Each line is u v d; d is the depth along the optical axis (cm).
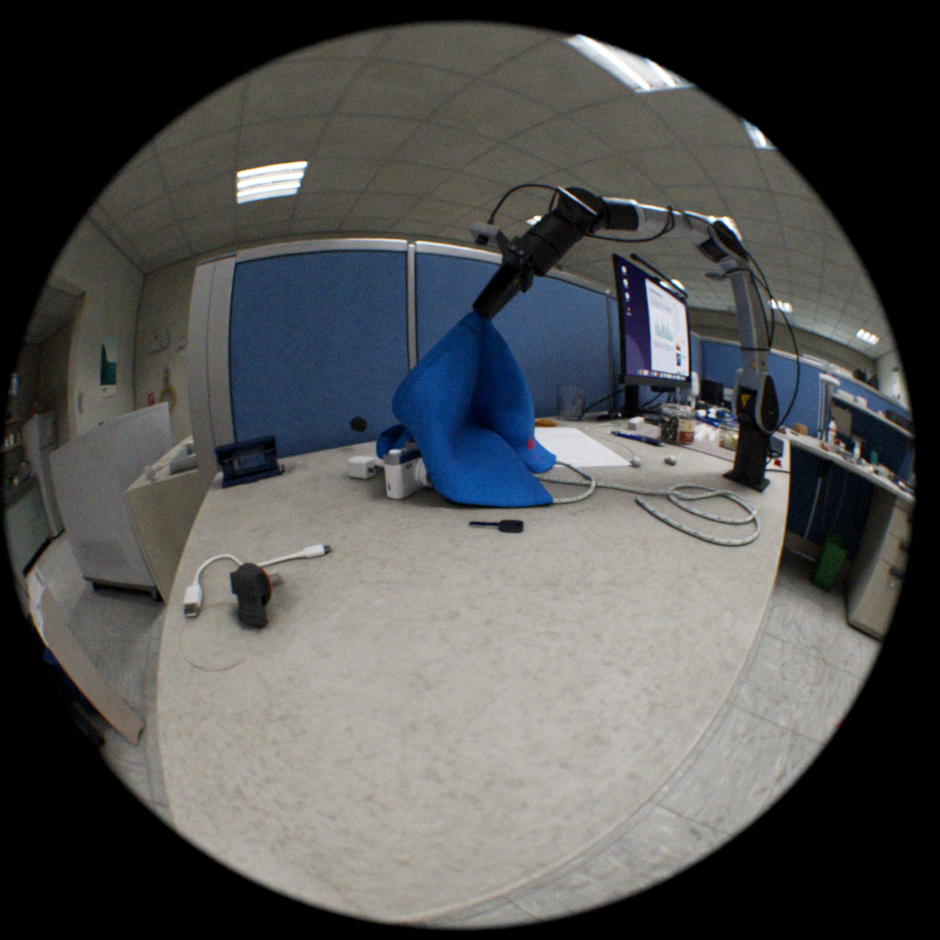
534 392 91.1
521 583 23.0
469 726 11.9
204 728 8.0
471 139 123.3
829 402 70.9
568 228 31.1
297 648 16.2
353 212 235.8
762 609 14.0
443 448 35.9
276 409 58.4
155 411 111.1
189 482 67.9
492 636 18.1
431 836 5.5
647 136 69.1
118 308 118.3
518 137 116.1
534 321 84.9
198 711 8.9
